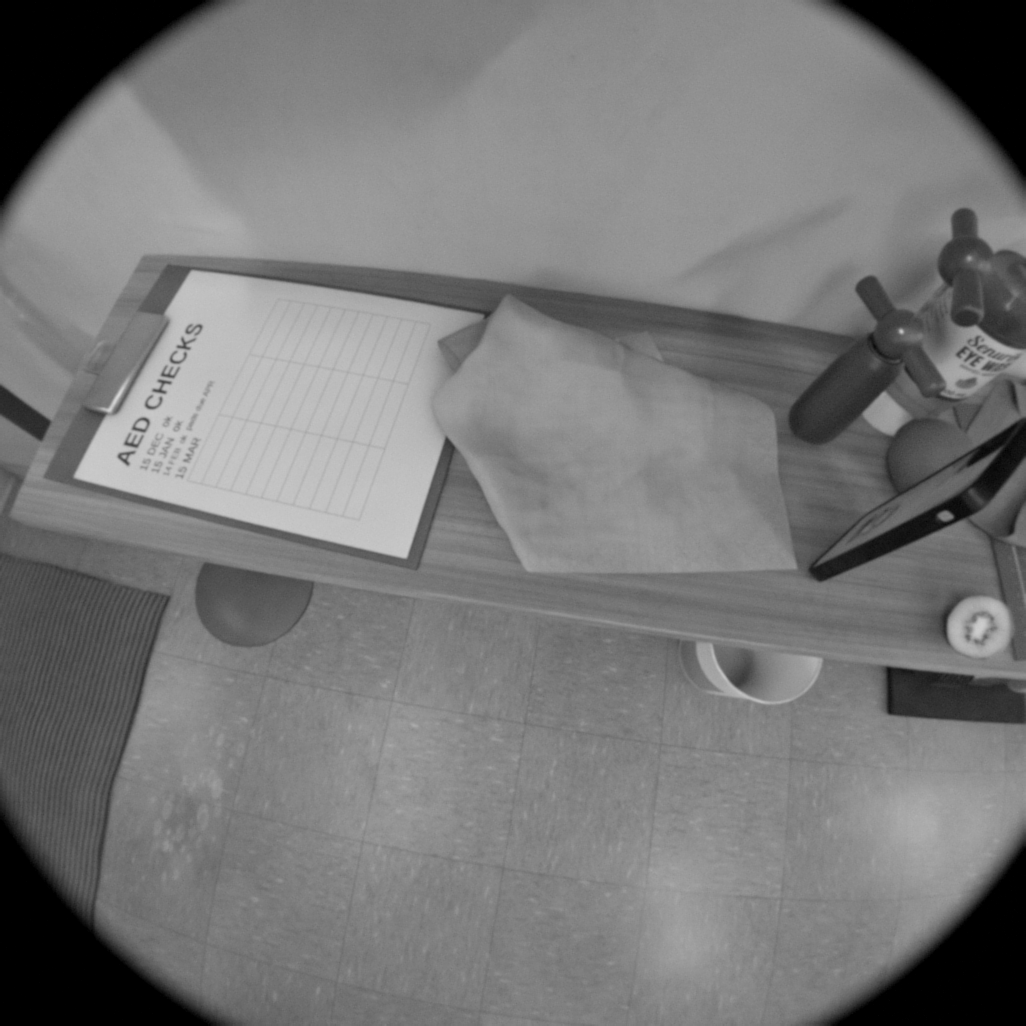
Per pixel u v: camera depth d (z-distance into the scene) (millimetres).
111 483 372
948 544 368
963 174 276
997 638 309
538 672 1195
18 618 1203
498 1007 949
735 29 237
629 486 377
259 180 375
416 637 1219
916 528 252
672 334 430
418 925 1006
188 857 1035
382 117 318
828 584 357
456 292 442
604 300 441
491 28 258
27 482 376
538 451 386
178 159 359
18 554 1269
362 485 374
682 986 964
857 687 1186
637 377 393
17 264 483
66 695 1140
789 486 383
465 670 1194
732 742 1144
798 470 387
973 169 270
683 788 1110
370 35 267
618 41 256
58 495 373
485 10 249
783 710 1168
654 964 982
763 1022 926
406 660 1200
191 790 1087
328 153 348
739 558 361
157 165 364
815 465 389
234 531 365
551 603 350
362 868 1044
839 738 1145
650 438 383
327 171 362
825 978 956
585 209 367
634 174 334
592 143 318
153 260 458
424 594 353
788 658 1045
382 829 1073
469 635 1222
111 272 492
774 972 968
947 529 372
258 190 384
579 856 1060
